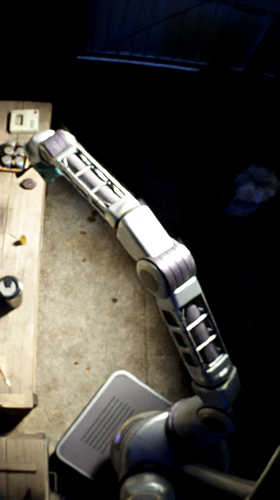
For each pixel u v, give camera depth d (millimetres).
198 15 2765
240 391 1128
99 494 1969
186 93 3129
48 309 2304
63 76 2683
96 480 1754
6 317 1467
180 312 994
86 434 1829
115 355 2278
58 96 2561
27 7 2542
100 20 2791
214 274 2579
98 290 2402
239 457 2175
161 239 967
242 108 2447
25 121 1765
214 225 2713
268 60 2661
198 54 3134
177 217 2683
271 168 2707
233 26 2863
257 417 2283
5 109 1810
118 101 2969
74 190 2619
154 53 3135
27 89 2439
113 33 2920
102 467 1783
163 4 2670
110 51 3096
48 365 2187
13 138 1757
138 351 2310
